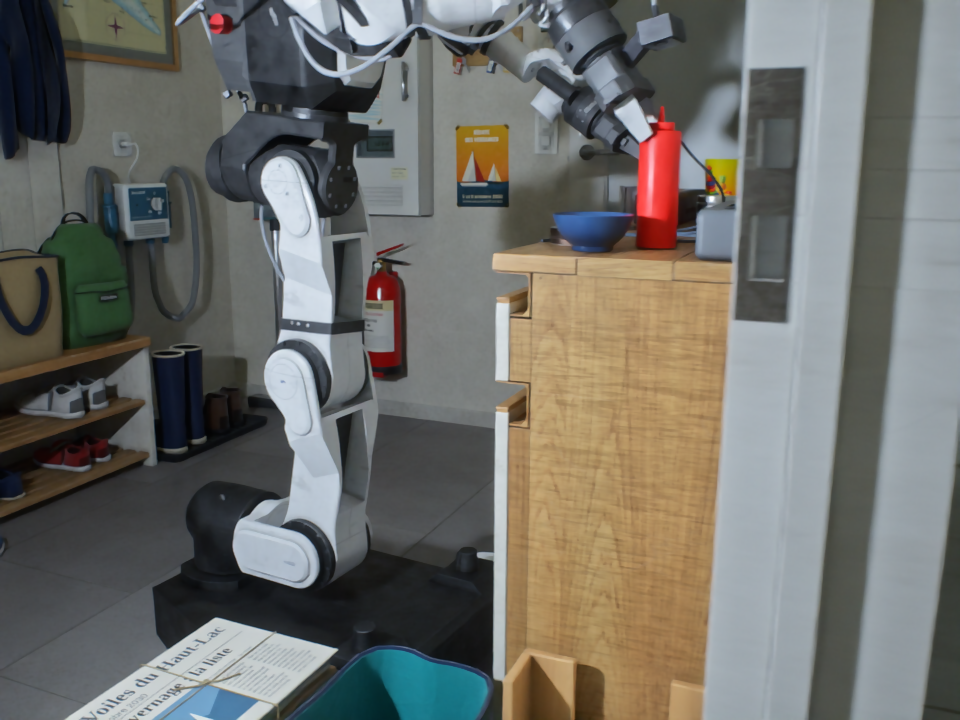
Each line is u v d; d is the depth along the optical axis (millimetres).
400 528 2549
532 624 1264
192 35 3526
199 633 1348
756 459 605
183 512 2651
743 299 587
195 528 1827
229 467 3045
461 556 1800
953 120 521
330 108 1522
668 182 1206
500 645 1294
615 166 2975
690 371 1106
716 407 1103
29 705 1697
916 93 526
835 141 536
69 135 2935
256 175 1594
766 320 584
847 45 523
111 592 2153
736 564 625
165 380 3083
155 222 3282
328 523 1674
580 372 1163
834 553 597
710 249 1085
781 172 563
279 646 1314
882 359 562
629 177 2966
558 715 1228
